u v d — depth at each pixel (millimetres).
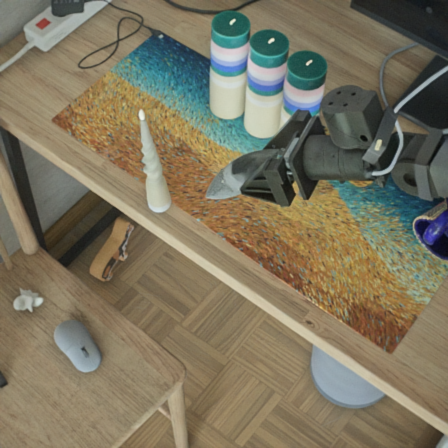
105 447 1478
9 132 1684
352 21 1676
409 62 1617
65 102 1538
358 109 1053
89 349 1549
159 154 1472
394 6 1483
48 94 1548
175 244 1392
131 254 2235
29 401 1521
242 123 1515
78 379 1549
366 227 1398
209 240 1380
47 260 1689
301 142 1157
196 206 1413
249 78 1399
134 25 1653
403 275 1348
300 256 1364
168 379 1554
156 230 1403
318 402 2016
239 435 1966
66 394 1532
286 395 2025
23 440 1479
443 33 1453
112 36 1635
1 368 1556
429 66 1596
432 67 1595
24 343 1586
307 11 1688
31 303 1611
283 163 1148
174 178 1444
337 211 1414
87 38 1631
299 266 1353
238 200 1422
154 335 2106
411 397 1235
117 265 2215
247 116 1475
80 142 1486
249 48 1354
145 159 1292
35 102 1537
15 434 1485
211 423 1981
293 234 1387
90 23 1655
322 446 1955
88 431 1493
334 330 1295
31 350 1578
